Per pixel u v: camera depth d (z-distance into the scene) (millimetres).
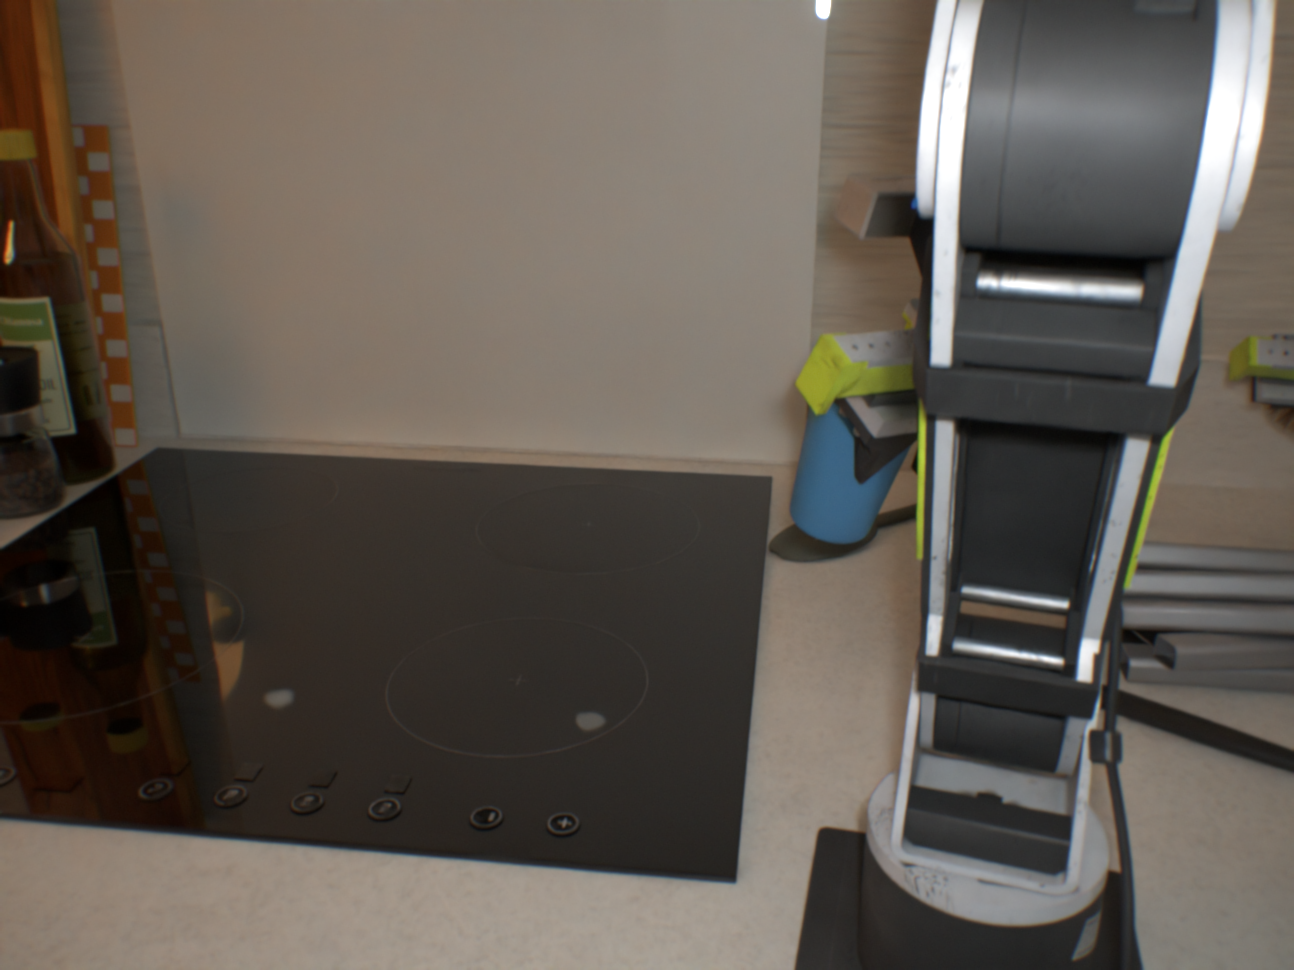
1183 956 508
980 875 431
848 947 492
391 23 974
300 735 656
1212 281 975
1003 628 450
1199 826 590
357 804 598
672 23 946
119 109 1038
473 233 1032
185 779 618
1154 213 242
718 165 983
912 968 447
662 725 666
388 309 1068
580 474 1038
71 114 1046
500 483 1017
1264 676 704
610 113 979
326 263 1059
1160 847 575
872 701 699
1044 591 435
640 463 1078
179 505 969
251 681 710
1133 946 387
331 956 507
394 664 729
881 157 971
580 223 1016
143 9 996
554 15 955
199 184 1047
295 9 980
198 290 1085
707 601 810
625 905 537
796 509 675
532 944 514
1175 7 240
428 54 980
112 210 1059
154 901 539
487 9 960
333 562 867
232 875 555
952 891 427
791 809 603
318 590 824
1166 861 566
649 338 1047
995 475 392
